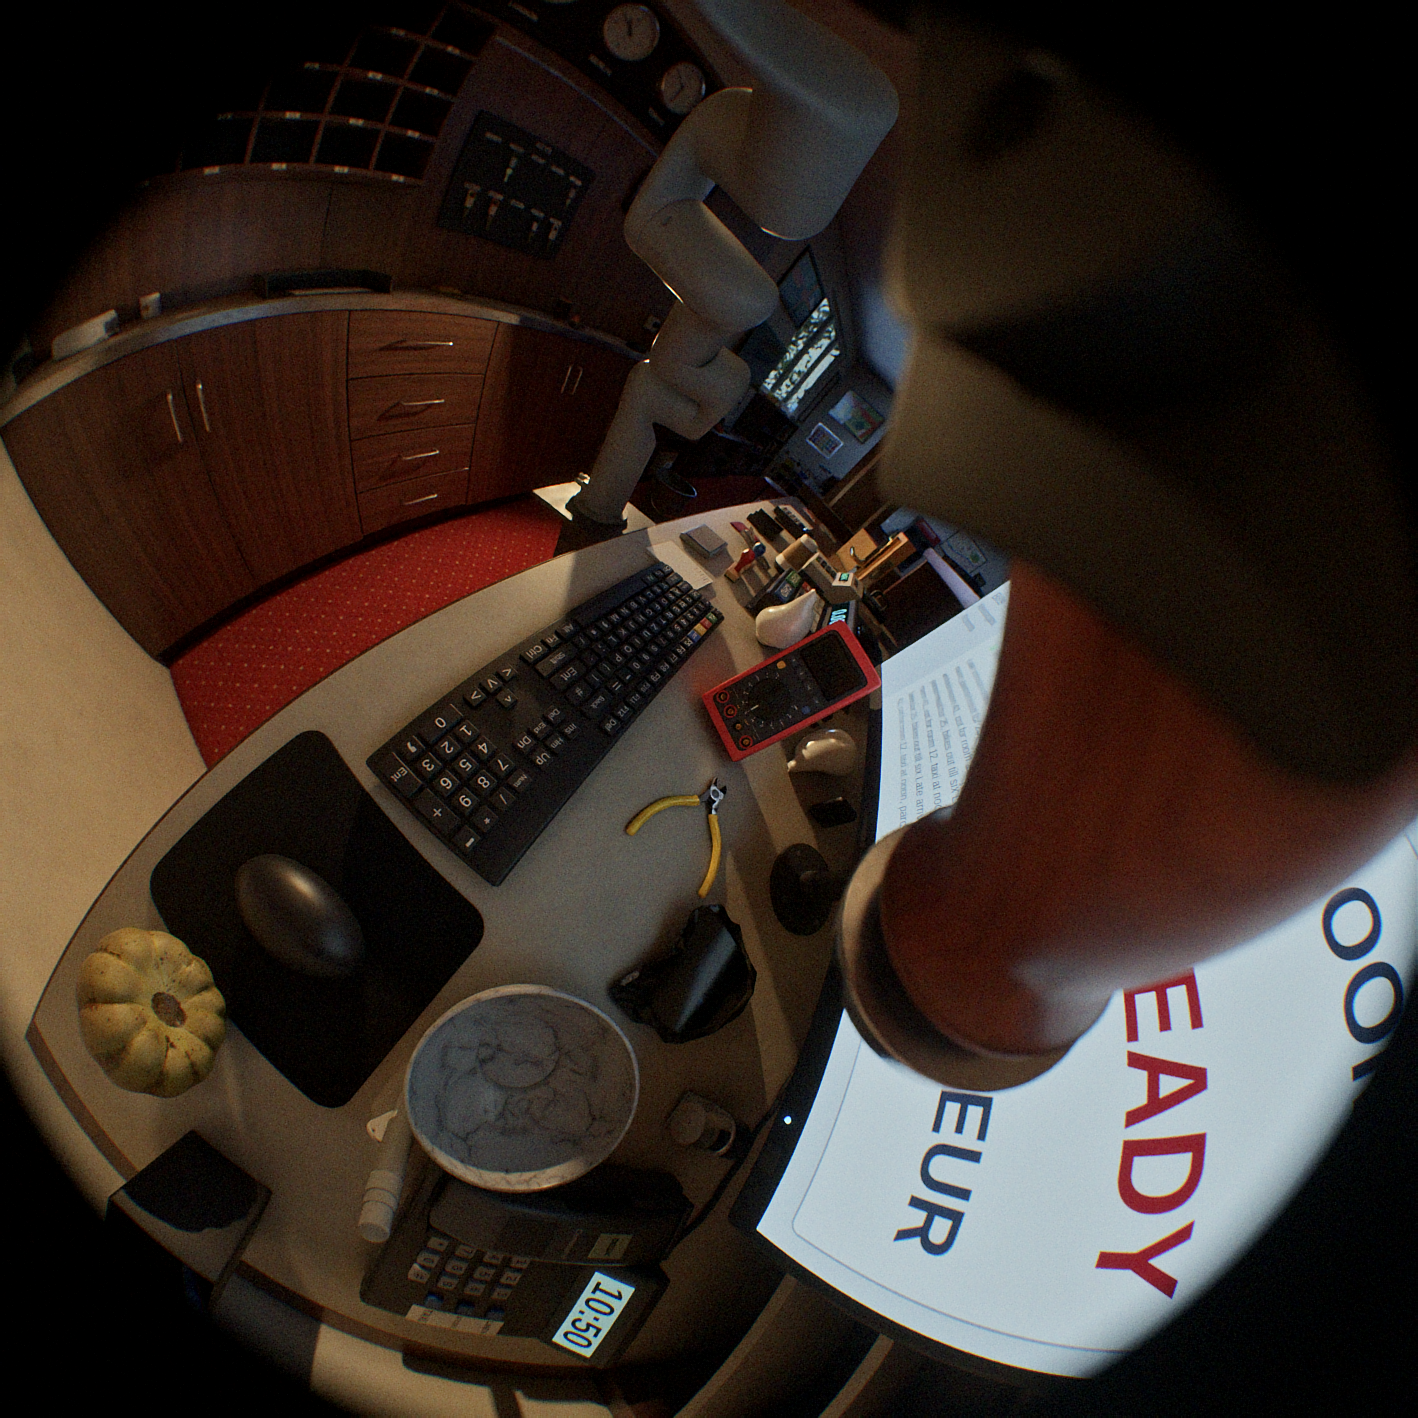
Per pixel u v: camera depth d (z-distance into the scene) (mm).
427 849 179
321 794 147
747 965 222
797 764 411
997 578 4624
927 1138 53
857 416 4175
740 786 359
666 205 93
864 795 255
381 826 165
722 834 318
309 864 126
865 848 213
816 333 2339
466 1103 100
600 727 277
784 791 395
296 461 403
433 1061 100
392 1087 91
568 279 703
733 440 2665
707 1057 202
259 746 127
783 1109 102
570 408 1089
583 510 565
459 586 1050
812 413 4491
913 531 5006
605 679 305
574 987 188
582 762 257
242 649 504
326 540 657
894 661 366
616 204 432
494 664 249
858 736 573
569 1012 161
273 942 79
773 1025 244
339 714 174
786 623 456
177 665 335
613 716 292
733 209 604
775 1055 228
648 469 2073
